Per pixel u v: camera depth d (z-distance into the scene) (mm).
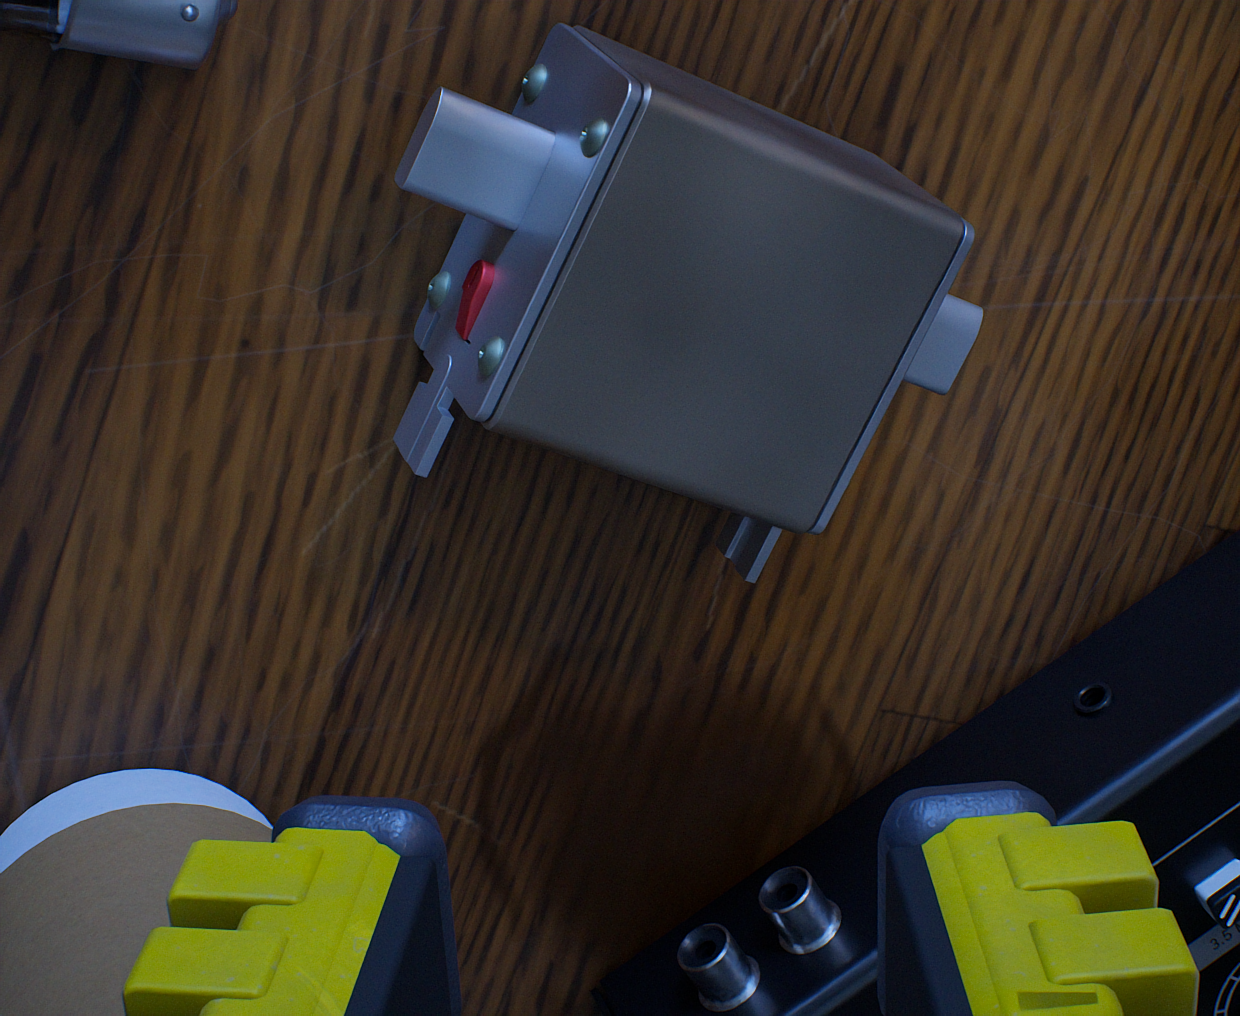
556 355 281
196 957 176
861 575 346
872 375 297
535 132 284
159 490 304
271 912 181
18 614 304
